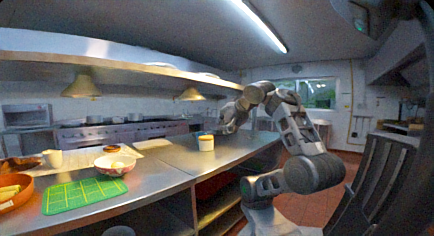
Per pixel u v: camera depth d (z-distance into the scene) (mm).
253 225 355
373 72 1670
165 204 667
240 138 1145
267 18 1503
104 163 452
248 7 1225
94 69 366
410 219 58
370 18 82
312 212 1023
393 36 829
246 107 409
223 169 587
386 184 164
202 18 1586
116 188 345
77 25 1297
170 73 543
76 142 1641
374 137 234
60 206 213
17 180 231
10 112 999
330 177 193
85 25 1351
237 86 914
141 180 417
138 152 715
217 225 821
